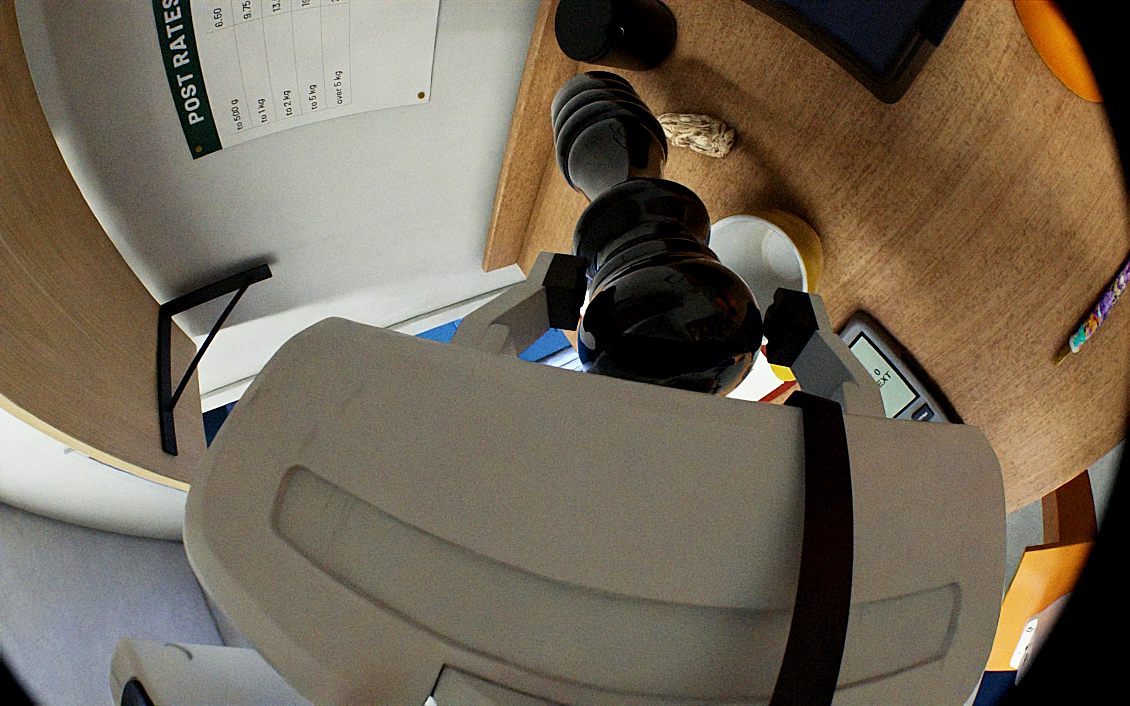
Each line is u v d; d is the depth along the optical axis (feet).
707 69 0.805
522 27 1.087
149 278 0.962
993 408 0.279
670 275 0.286
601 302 0.325
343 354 0.254
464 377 0.225
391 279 1.938
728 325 0.265
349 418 0.214
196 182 0.868
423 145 1.353
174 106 0.625
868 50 0.251
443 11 0.907
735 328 0.266
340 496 0.184
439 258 2.019
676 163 1.052
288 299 1.594
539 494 0.168
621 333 0.296
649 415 0.188
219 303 1.323
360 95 1.017
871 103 0.449
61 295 0.403
